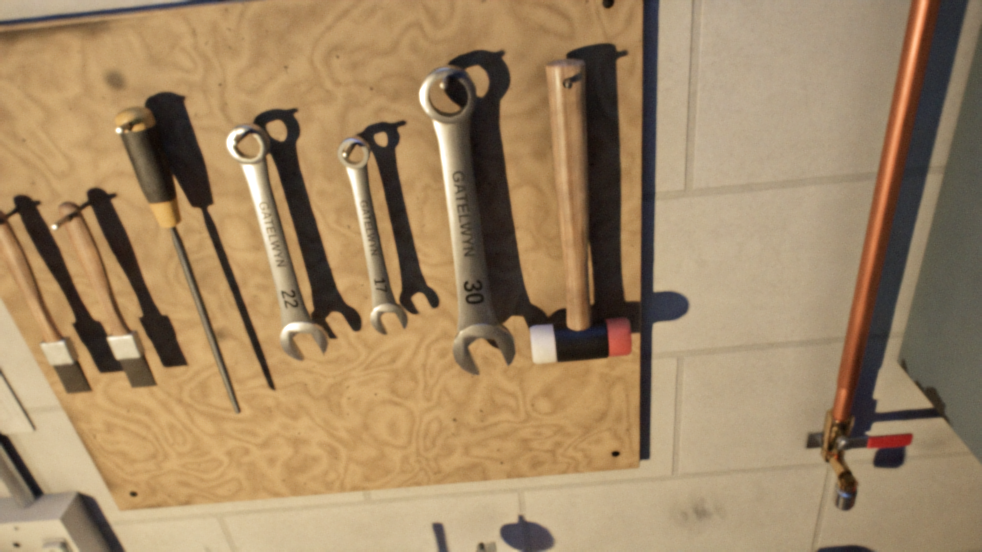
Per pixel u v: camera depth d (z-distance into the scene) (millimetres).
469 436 817
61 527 843
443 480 854
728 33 604
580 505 909
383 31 579
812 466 881
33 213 658
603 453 836
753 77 624
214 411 789
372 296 673
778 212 694
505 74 600
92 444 811
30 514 847
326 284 705
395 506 902
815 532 947
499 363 762
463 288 667
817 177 676
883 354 790
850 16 599
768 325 766
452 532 931
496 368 766
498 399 789
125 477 839
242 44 582
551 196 660
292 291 667
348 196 656
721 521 931
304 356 710
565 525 928
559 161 601
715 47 610
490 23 578
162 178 603
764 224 701
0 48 580
